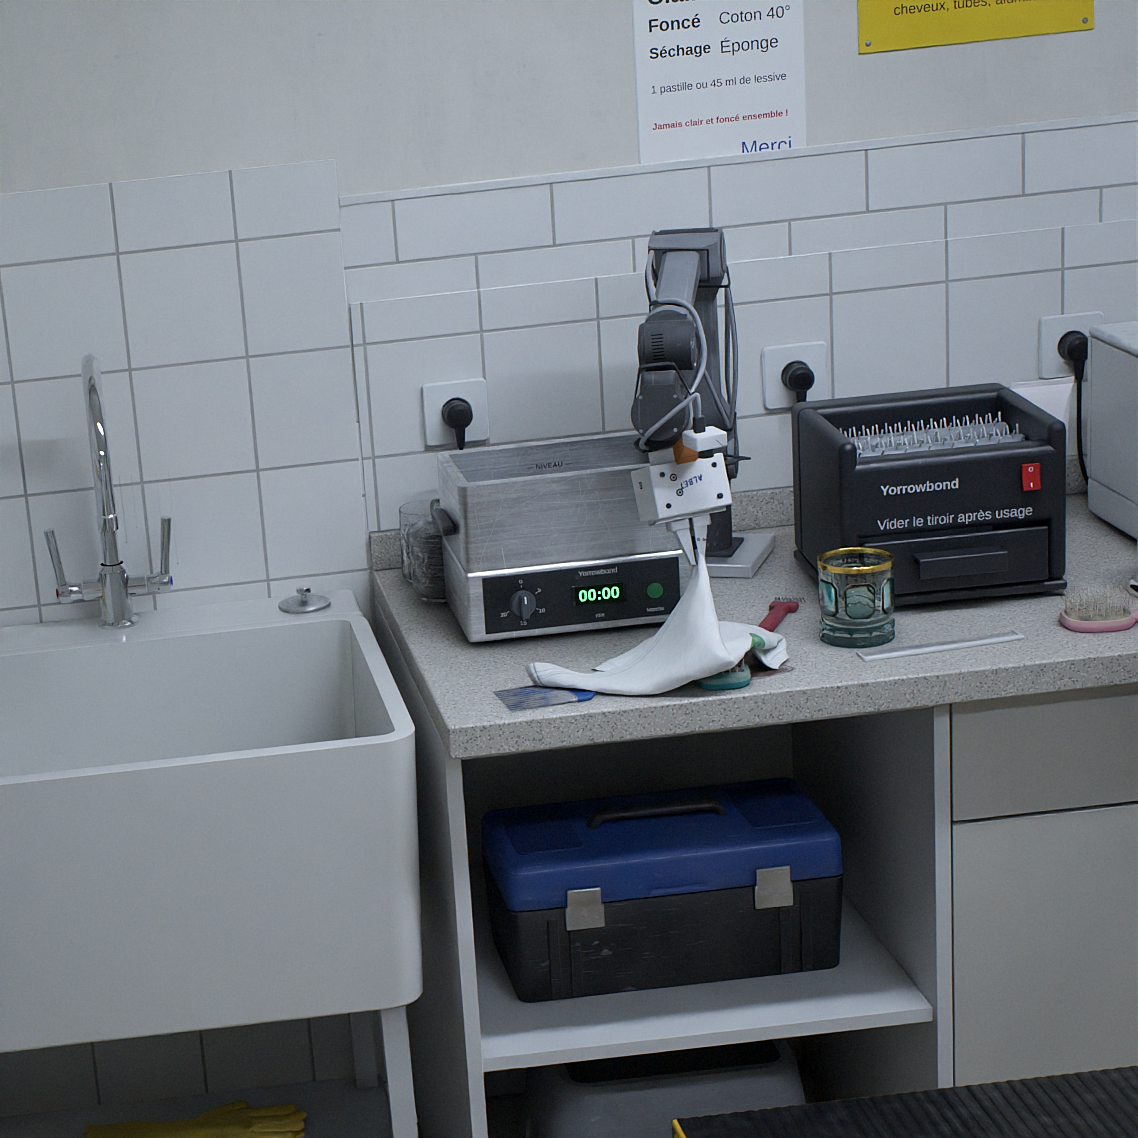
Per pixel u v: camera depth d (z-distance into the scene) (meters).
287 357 3.307
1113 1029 2.991
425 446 3.351
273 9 3.182
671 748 3.478
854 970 3.095
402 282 3.289
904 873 3.039
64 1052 3.582
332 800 2.845
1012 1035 2.987
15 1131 3.515
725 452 3.204
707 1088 3.154
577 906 3.047
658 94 3.236
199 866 2.862
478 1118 2.983
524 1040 3.006
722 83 3.237
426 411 3.328
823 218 3.293
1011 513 2.973
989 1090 2.453
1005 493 2.966
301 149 3.235
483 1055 2.980
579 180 3.262
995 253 3.315
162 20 3.179
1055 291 3.334
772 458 3.381
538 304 3.303
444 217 3.267
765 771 3.495
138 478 3.344
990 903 2.935
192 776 2.826
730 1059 3.188
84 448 3.329
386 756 2.831
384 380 3.323
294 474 3.353
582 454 3.134
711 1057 3.198
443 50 3.208
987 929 2.945
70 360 3.294
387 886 2.883
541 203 3.268
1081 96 3.266
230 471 3.348
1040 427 2.975
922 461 2.955
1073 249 3.318
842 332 3.335
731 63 3.230
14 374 3.295
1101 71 3.258
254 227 3.255
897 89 3.252
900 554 2.982
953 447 3.024
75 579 3.380
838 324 3.332
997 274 3.323
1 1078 3.589
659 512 2.826
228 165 3.236
